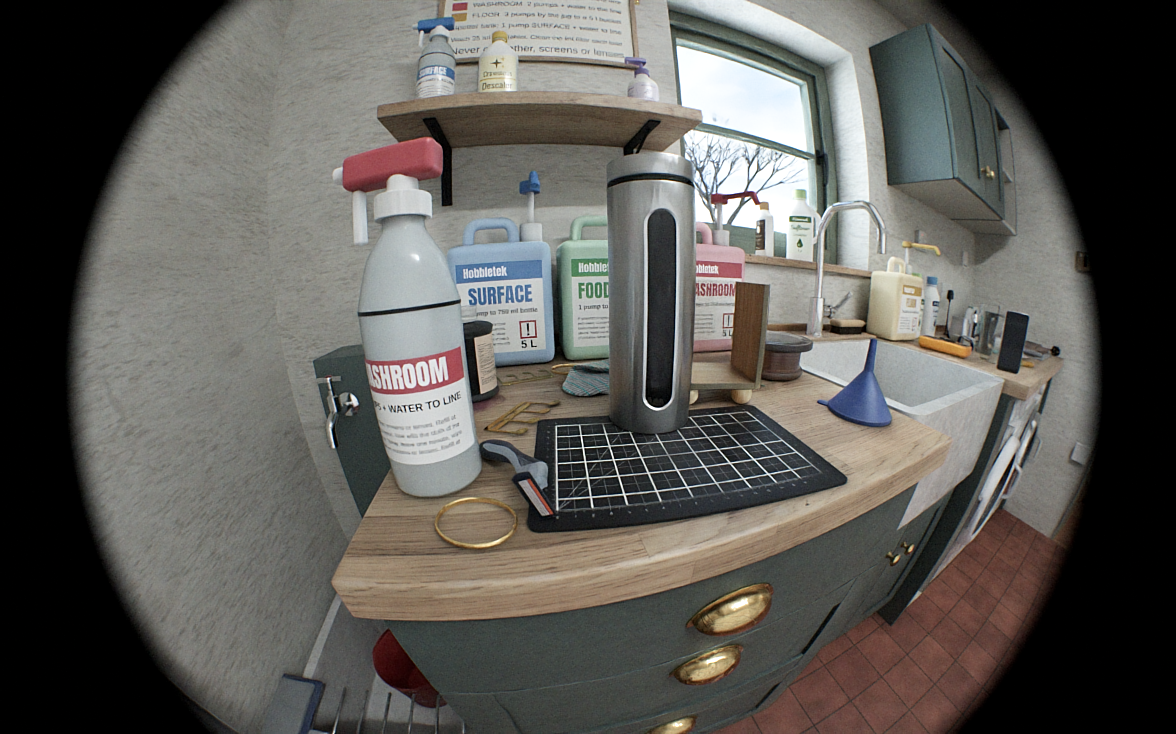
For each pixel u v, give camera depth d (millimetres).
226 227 421
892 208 873
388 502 230
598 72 612
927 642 556
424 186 628
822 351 769
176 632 191
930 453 243
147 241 233
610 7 546
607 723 346
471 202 661
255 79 367
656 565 185
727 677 364
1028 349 600
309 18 393
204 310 388
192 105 236
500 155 640
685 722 381
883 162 811
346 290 655
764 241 827
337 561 751
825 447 286
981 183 589
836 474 236
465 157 626
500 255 539
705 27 713
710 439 318
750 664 365
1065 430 594
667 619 249
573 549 193
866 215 871
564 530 209
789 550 257
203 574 295
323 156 546
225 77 283
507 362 598
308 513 674
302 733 270
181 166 265
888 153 786
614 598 188
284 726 261
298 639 475
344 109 521
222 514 385
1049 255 616
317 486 743
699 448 302
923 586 662
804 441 302
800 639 382
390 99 542
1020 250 780
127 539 168
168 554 236
